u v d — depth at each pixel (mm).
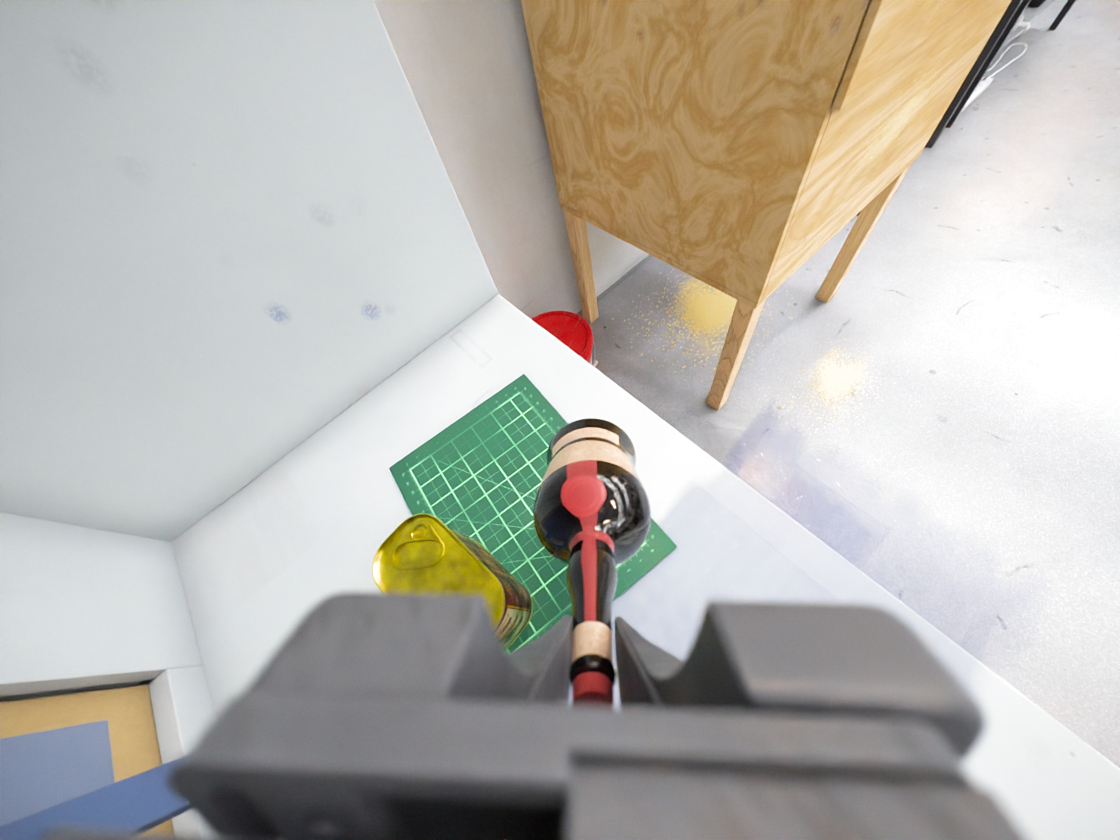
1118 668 868
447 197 374
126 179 237
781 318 1474
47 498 308
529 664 80
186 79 229
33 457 288
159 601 344
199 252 280
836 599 276
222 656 336
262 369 357
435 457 389
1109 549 970
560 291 1518
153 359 299
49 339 257
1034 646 910
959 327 1326
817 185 693
